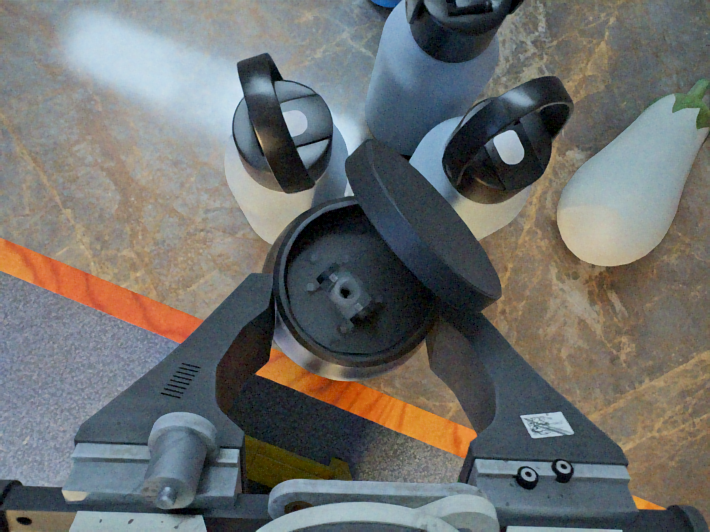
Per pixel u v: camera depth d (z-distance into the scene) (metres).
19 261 0.405
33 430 1.080
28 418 1.081
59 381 1.093
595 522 0.139
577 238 0.385
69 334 1.104
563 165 0.445
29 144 0.412
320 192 0.304
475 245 0.183
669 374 0.434
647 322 0.437
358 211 0.202
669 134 0.394
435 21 0.277
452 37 0.282
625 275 0.440
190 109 0.425
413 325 0.202
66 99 0.418
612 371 0.431
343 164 0.314
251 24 0.436
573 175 0.404
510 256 0.433
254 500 0.137
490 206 0.303
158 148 0.420
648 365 0.433
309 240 0.202
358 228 0.204
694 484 0.427
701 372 0.436
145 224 0.413
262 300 0.190
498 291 0.165
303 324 0.199
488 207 0.304
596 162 0.389
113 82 0.422
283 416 1.121
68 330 1.104
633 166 0.373
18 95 0.415
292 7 0.440
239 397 1.118
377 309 0.202
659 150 0.384
